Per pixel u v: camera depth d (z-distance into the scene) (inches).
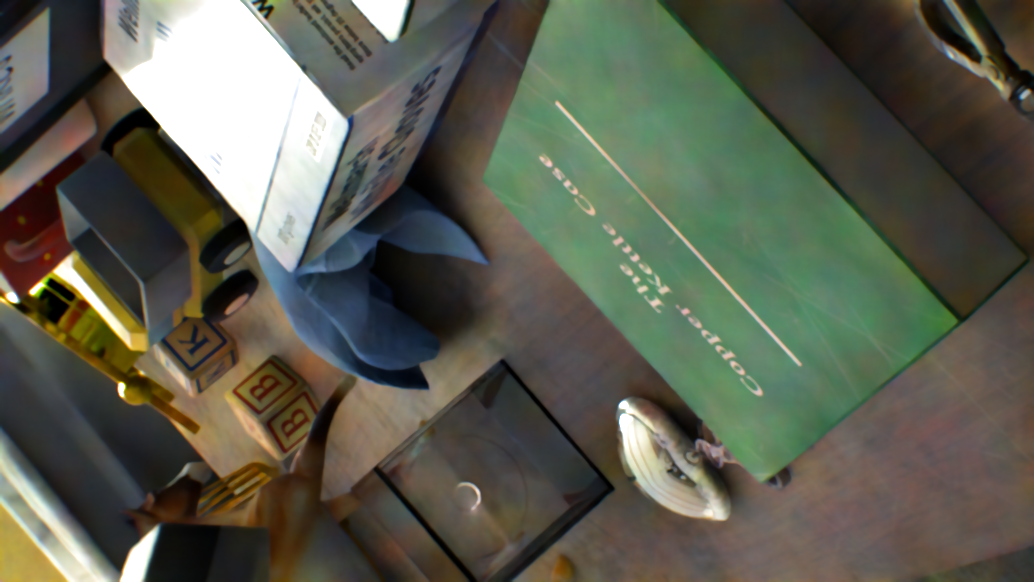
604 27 23.72
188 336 57.44
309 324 41.39
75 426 89.19
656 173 25.29
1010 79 19.36
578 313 34.29
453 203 35.51
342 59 27.57
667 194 25.45
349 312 40.15
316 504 45.31
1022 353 23.58
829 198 22.23
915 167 22.14
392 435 50.43
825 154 22.05
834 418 26.02
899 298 22.50
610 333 33.74
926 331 22.52
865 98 22.27
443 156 34.32
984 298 21.87
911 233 21.94
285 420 53.88
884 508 29.71
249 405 53.81
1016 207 21.63
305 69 27.53
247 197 34.21
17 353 89.24
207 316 50.07
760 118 22.24
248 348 56.89
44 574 137.35
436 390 44.48
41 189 56.39
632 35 23.30
